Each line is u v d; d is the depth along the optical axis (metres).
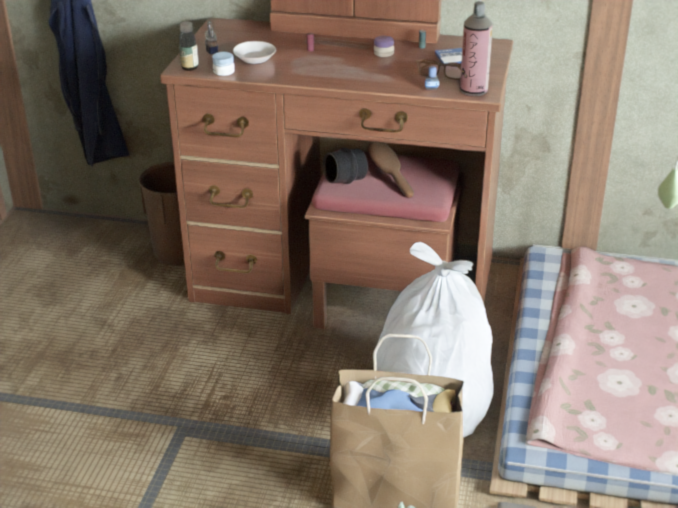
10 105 3.299
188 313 3.018
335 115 2.642
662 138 2.929
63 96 3.184
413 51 2.784
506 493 2.408
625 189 3.034
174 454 2.551
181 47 2.657
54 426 2.635
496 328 2.952
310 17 2.860
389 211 2.701
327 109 2.637
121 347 2.892
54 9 3.039
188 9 3.015
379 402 2.235
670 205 1.053
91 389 2.749
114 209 3.447
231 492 2.448
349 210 2.726
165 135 3.255
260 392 2.735
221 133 2.700
